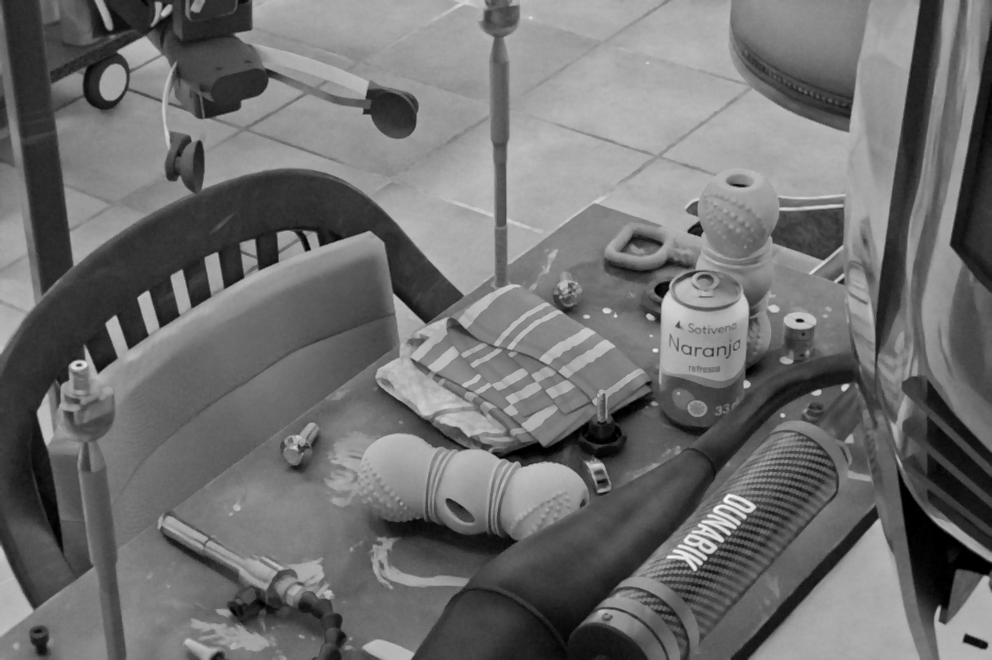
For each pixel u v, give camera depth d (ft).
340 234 6.334
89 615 5.125
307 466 5.605
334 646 4.925
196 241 5.974
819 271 9.952
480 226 11.217
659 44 12.975
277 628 5.081
